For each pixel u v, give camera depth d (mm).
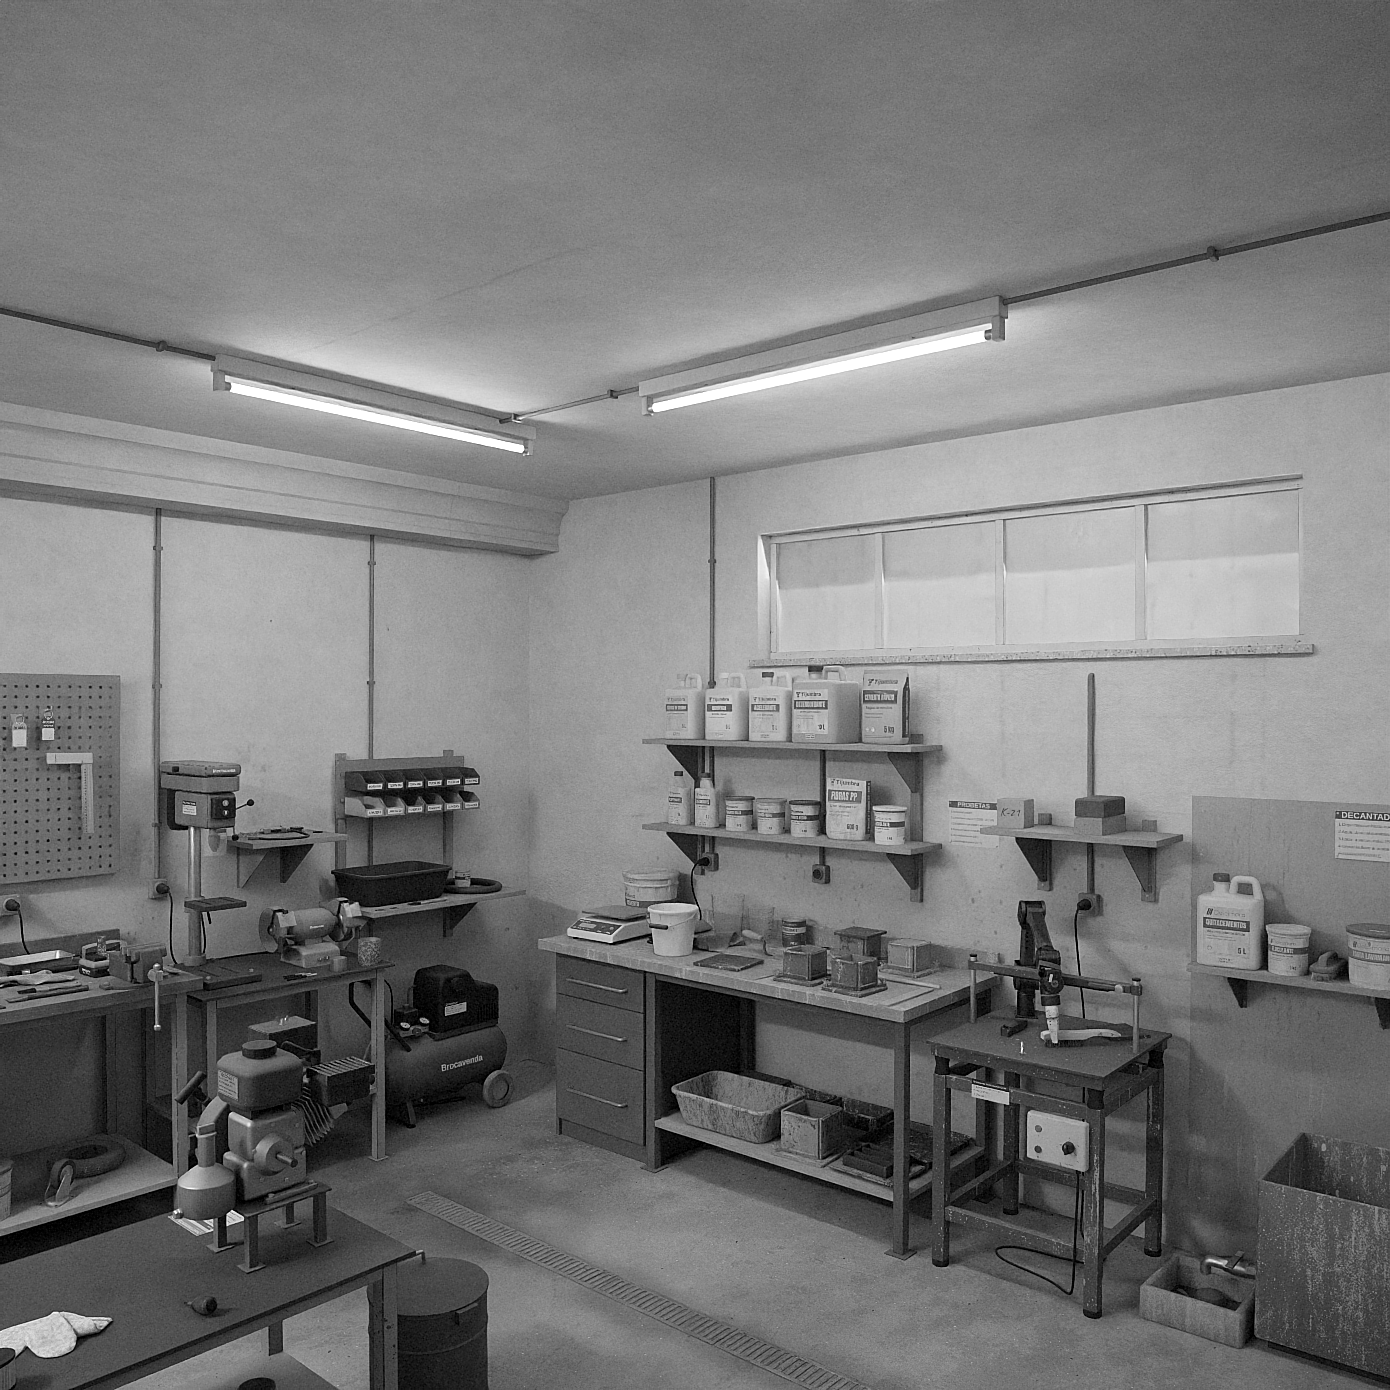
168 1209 4215
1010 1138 4215
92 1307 2329
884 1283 3709
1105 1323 3447
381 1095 4724
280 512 4800
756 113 2018
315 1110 2660
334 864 5246
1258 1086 3770
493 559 5942
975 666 4455
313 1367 3206
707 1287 3686
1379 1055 3539
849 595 4962
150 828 4614
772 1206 4296
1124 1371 3189
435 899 5152
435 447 4685
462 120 2041
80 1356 2148
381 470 5090
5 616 4209
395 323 3149
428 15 1720
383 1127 4730
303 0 1678
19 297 2911
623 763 5670
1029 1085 4298
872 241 2583
